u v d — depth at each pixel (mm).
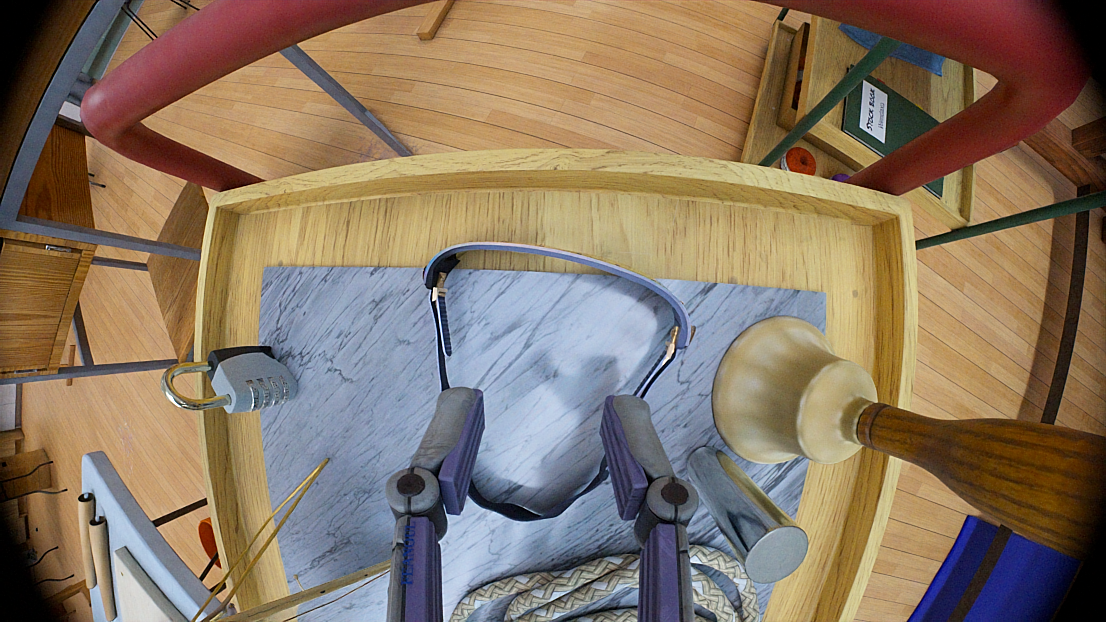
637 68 1045
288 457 186
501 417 170
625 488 70
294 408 186
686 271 166
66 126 353
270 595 189
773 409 122
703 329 161
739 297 159
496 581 162
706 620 144
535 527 165
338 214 190
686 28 1032
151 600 336
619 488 75
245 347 166
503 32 1114
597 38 1068
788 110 754
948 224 449
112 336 1414
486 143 1090
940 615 752
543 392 168
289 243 195
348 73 1196
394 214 185
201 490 1220
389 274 181
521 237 176
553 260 173
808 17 972
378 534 175
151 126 1474
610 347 166
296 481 184
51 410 1621
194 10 1535
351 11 64
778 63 843
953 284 858
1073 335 622
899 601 800
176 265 703
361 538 177
